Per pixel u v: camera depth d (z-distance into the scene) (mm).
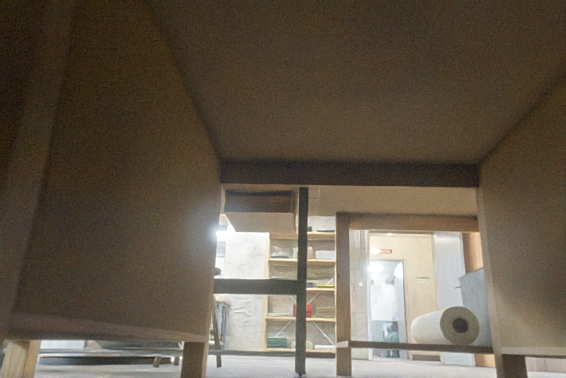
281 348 7088
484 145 1612
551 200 1237
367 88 1282
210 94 1337
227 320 7657
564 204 1177
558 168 1207
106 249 789
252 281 1845
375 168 1770
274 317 7192
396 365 4651
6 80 533
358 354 7430
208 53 1153
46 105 609
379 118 1443
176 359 2817
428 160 1747
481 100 1331
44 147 605
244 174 1780
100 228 765
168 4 998
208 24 1052
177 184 1199
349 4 979
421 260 10499
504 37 1072
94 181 741
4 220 532
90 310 740
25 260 573
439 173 1756
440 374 2903
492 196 1613
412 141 1594
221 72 1229
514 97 1314
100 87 759
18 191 555
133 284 914
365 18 1018
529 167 1357
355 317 7605
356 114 1423
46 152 610
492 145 1610
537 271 1305
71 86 670
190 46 1130
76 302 696
